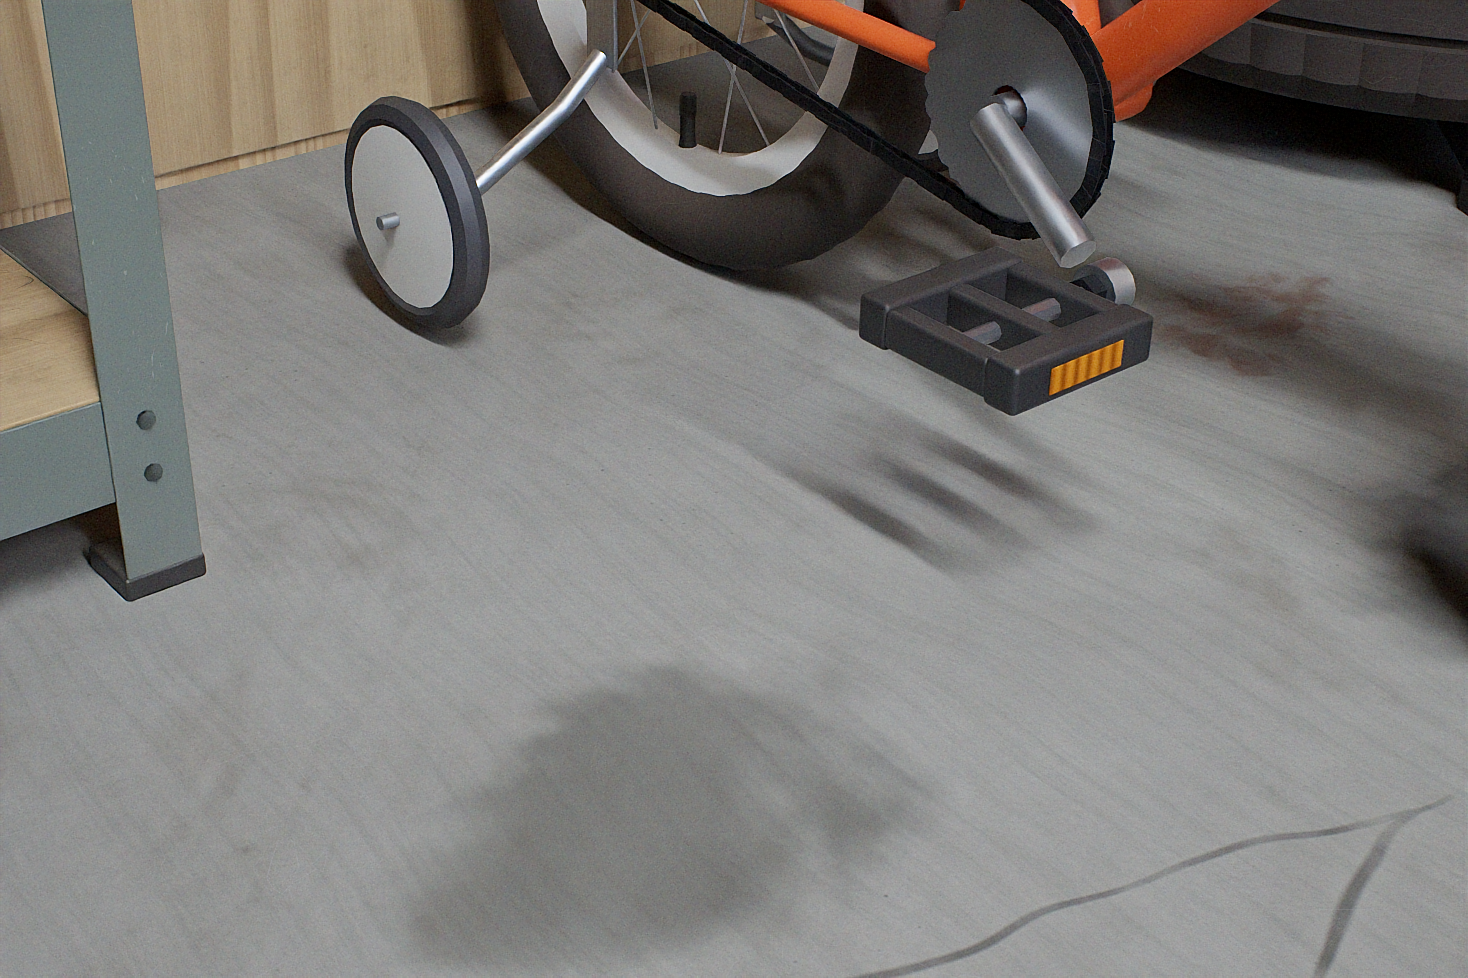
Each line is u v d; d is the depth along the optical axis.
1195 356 1.164
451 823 0.807
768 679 0.892
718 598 0.945
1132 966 0.746
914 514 1.012
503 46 1.464
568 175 1.375
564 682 0.887
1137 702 0.883
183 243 1.270
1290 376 1.145
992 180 0.993
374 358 1.143
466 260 1.095
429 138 1.087
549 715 0.867
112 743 0.846
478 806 0.816
